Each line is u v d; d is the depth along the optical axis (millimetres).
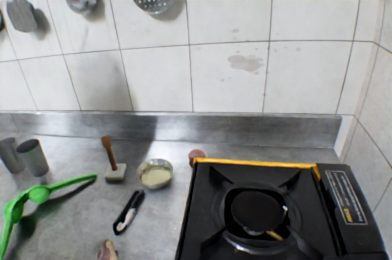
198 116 690
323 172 438
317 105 599
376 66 471
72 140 845
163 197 568
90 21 634
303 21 505
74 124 836
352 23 475
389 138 423
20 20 629
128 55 661
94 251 465
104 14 614
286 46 544
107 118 782
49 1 629
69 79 757
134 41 635
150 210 539
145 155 717
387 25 411
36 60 749
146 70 672
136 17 598
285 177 462
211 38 581
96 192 609
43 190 573
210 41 585
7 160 682
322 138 626
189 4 551
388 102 429
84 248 473
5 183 680
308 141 642
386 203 414
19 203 562
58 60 728
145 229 498
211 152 690
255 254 340
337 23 486
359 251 295
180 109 713
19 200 553
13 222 535
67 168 710
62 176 680
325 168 446
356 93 553
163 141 768
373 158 482
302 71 565
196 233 386
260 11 519
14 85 834
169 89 686
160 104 722
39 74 777
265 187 448
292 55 551
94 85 745
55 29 672
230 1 525
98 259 427
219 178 471
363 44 490
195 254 355
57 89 792
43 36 694
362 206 357
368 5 444
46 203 594
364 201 366
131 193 592
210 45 591
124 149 757
